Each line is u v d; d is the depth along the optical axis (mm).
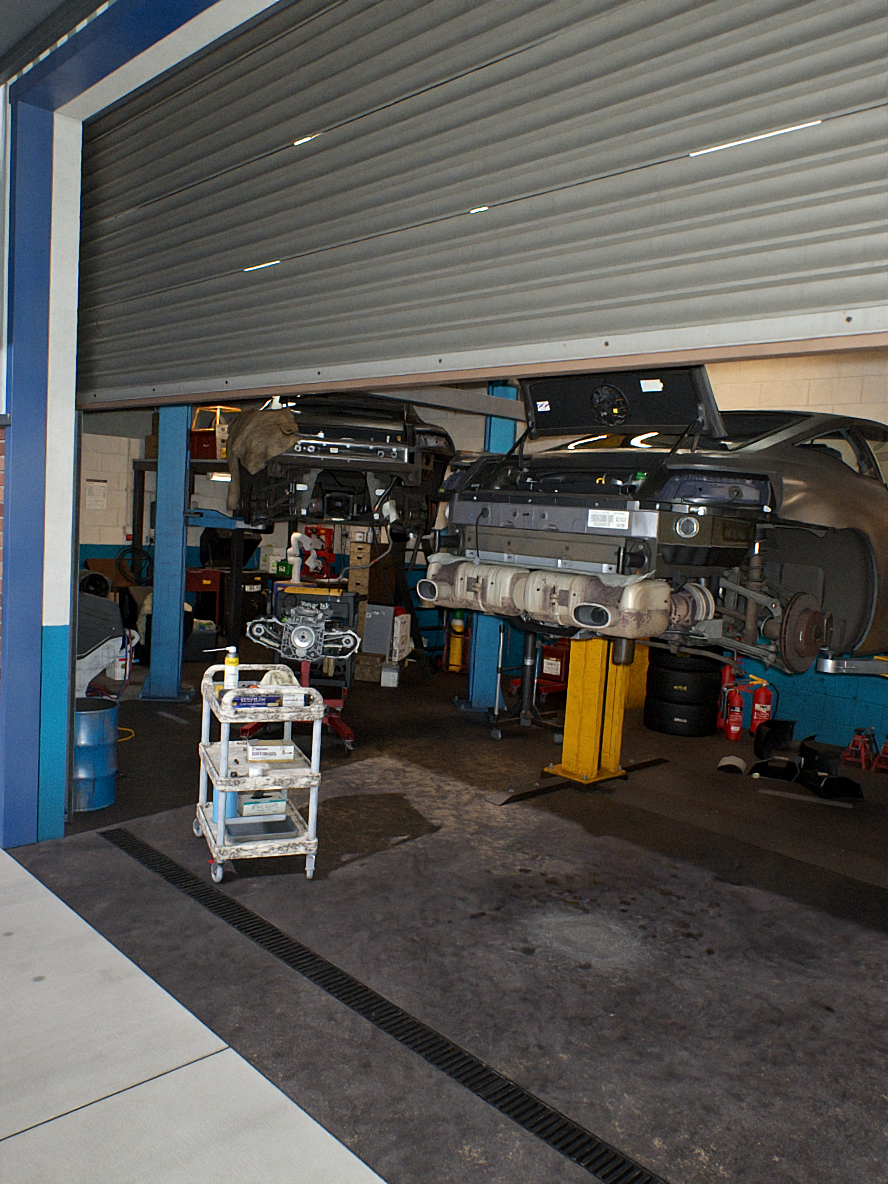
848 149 1940
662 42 2281
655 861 5052
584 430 4169
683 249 2241
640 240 2333
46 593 4654
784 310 2049
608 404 3952
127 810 5325
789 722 7845
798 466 3588
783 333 2049
